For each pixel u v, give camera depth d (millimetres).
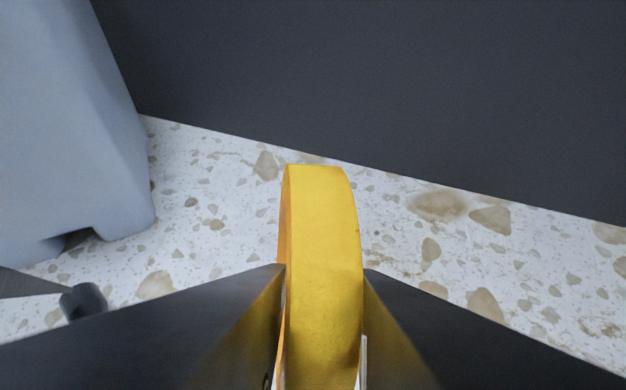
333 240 95
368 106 488
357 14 405
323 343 90
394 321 52
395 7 385
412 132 490
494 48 376
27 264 459
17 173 363
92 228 504
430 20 380
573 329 379
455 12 366
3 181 364
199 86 587
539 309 396
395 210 506
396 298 68
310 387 94
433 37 391
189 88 600
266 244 473
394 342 52
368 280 88
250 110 581
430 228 481
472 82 410
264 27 463
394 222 491
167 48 555
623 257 438
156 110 679
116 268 456
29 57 294
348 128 529
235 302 58
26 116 326
